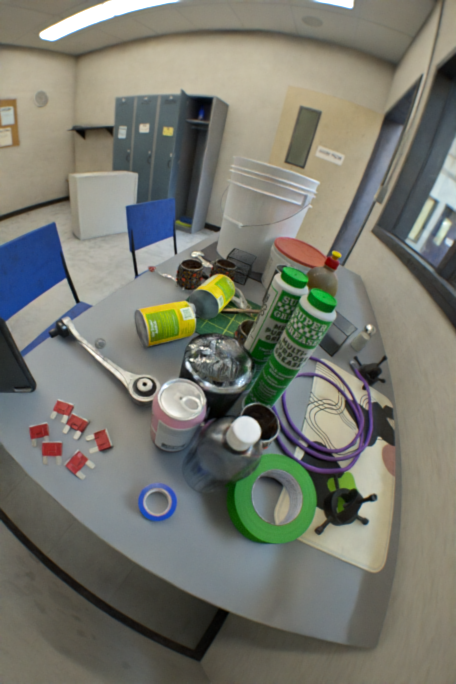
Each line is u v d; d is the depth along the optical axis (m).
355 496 0.245
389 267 0.748
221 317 0.554
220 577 0.212
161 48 1.652
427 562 0.153
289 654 0.221
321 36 0.855
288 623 0.163
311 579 0.204
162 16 1.082
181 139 2.162
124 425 0.346
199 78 1.835
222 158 2.489
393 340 0.579
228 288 0.529
